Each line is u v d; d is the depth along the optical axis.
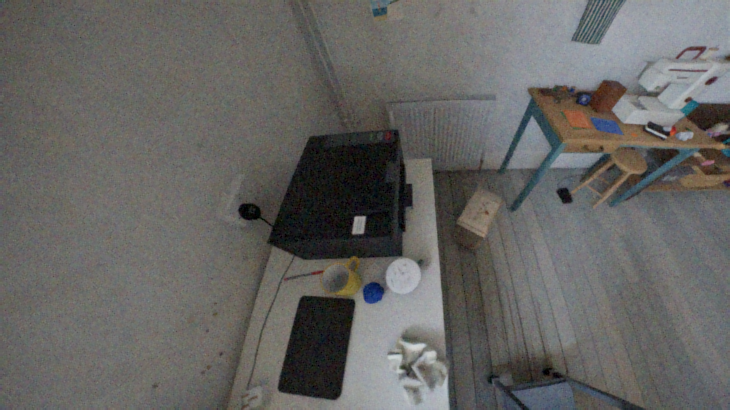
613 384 0.912
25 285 0.205
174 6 0.334
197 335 0.369
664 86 0.997
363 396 0.408
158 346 0.300
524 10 0.740
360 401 0.403
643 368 0.933
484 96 1.079
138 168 0.289
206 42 0.395
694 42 0.798
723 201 1.488
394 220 0.464
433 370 0.414
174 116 0.342
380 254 0.544
